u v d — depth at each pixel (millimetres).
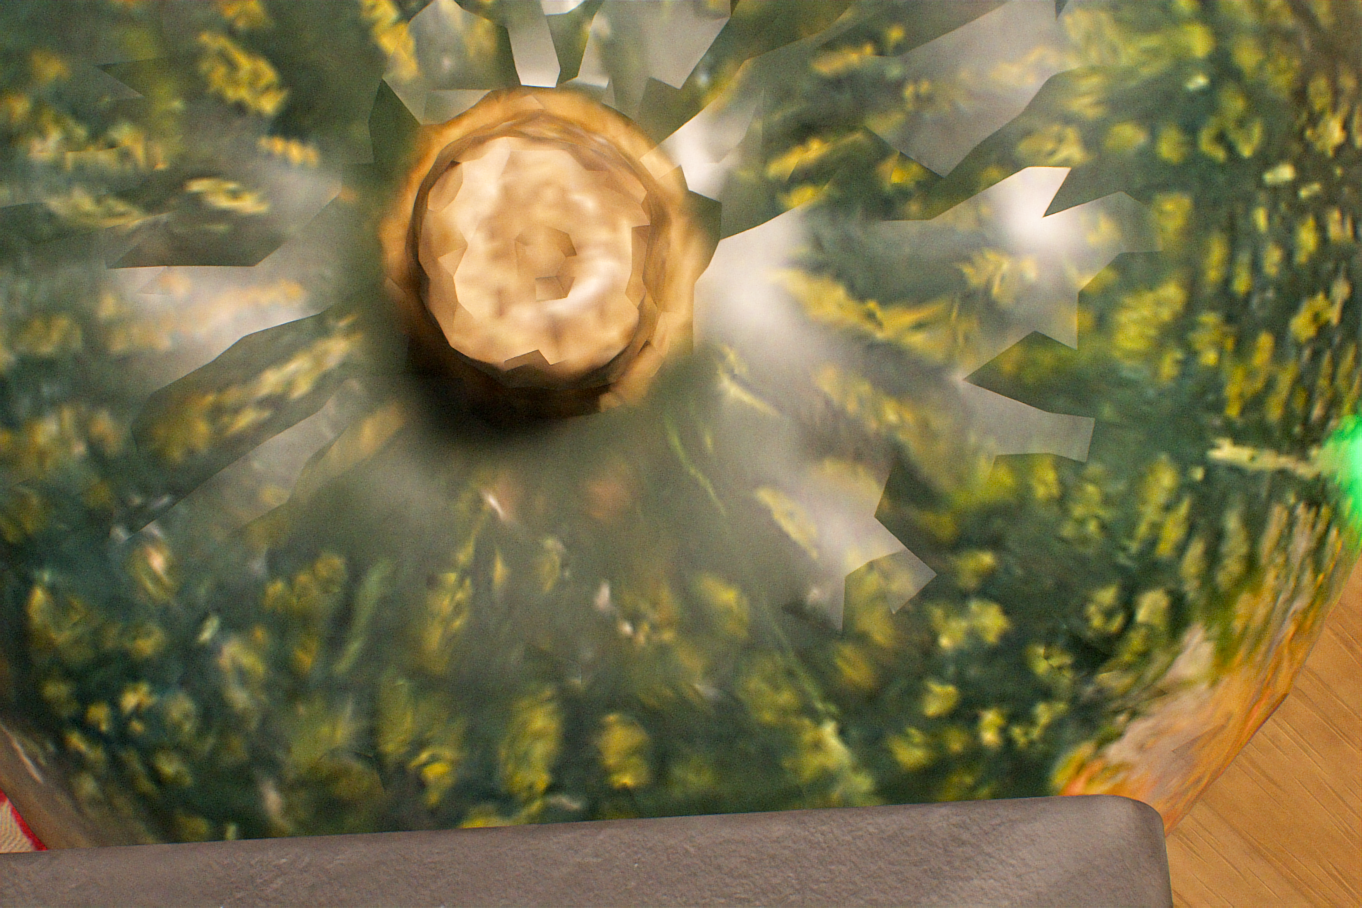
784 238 114
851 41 113
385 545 114
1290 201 118
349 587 115
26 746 122
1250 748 279
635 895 81
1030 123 113
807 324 114
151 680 117
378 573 115
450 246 103
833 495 114
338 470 115
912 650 115
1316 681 270
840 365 114
